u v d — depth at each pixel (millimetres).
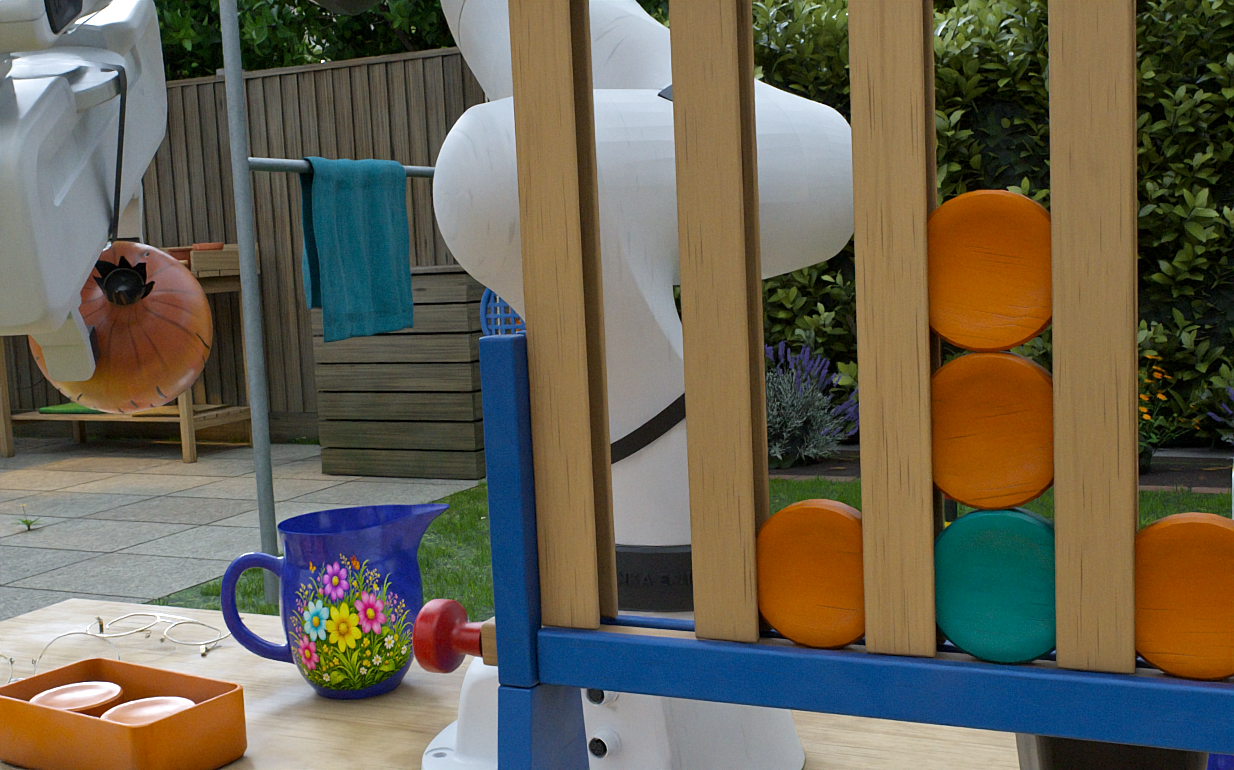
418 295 5447
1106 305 465
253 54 12796
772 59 5804
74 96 524
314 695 972
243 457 6390
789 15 11780
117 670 921
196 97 6801
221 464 6199
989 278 487
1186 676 474
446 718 911
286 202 6651
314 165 3765
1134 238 476
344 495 5247
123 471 6131
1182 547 471
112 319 575
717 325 525
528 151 549
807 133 767
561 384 556
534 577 568
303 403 6760
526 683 567
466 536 4395
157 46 629
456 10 888
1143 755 634
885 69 487
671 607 747
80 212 527
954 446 499
